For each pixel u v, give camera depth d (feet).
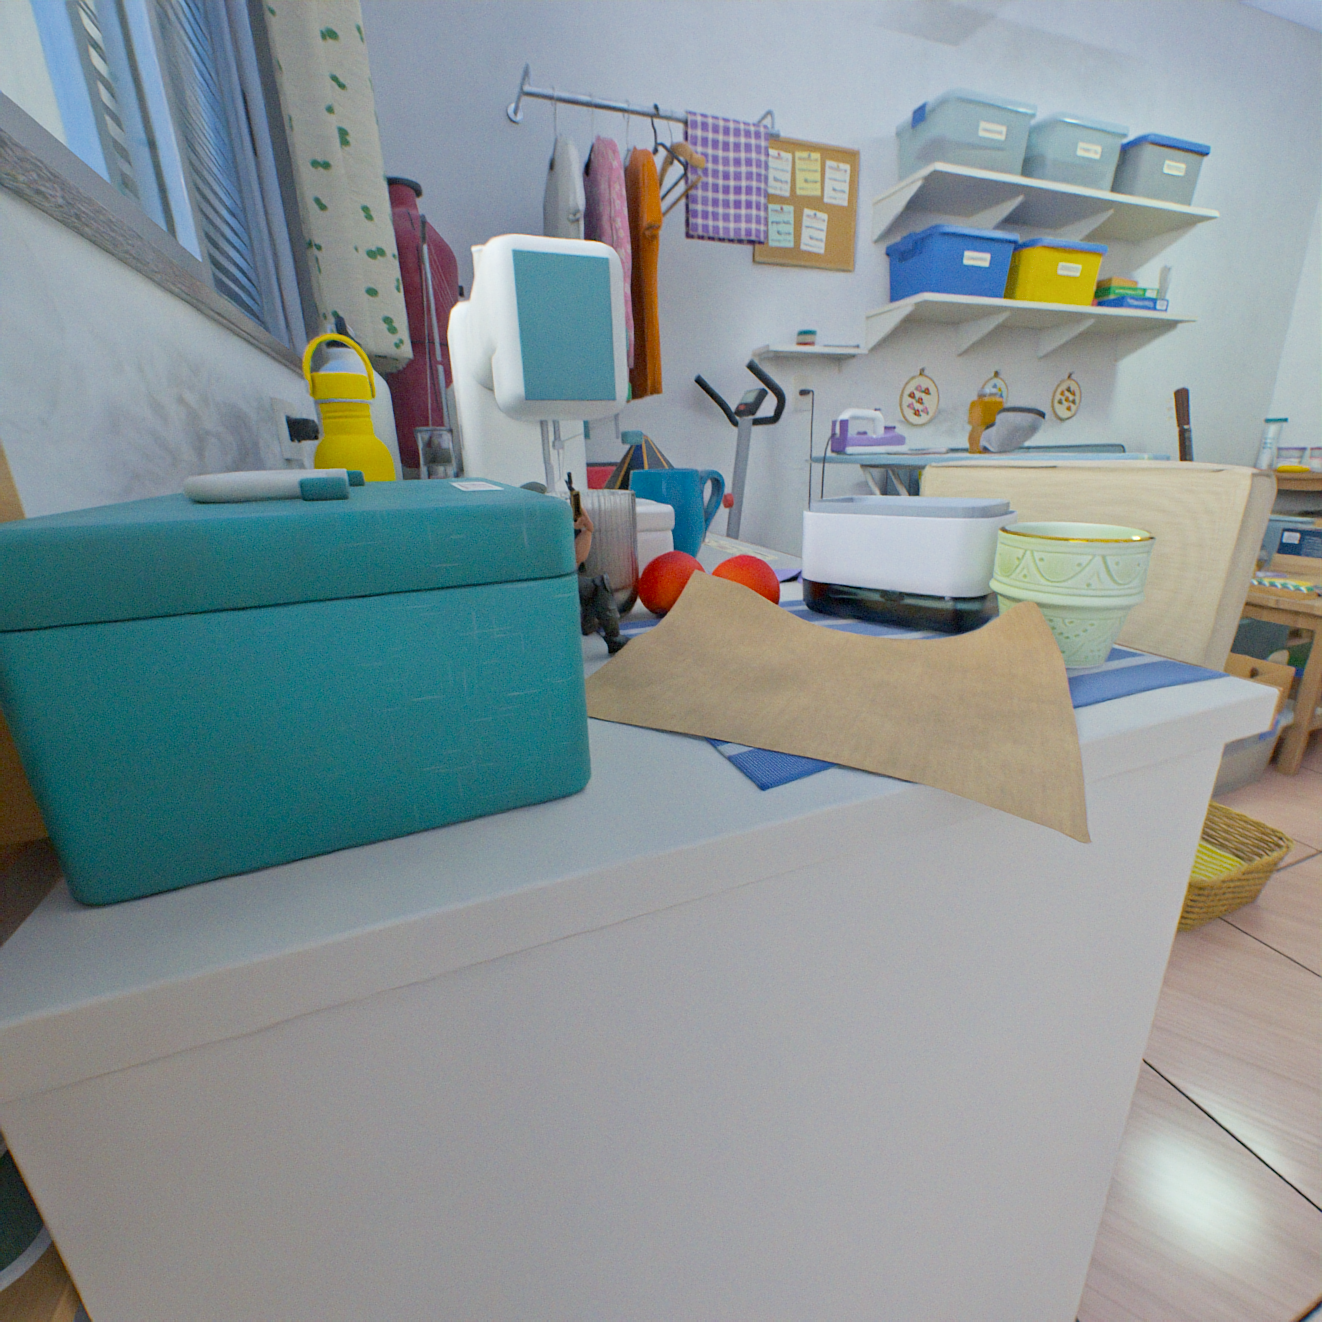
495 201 5.843
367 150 3.766
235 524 0.582
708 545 2.865
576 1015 0.726
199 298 1.853
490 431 2.371
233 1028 0.567
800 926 0.825
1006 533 1.212
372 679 0.664
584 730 0.795
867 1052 0.953
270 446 2.624
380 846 0.712
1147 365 9.497
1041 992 1.094
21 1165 0.544
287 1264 0.671
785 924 0.813
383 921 0.598
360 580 0.634
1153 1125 2.766
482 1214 0.754
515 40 5.575
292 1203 0.653
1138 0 7.776
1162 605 1.813
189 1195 0.609
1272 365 10.569
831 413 7.732
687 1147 0.859
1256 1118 2.784
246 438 2.287
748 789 0.813
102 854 0.607
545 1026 0.714
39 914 0.617
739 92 6.369
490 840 0.718
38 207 1.144
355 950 0.591
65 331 1.185
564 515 0.708
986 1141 1.163
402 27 5.268
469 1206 0.743
